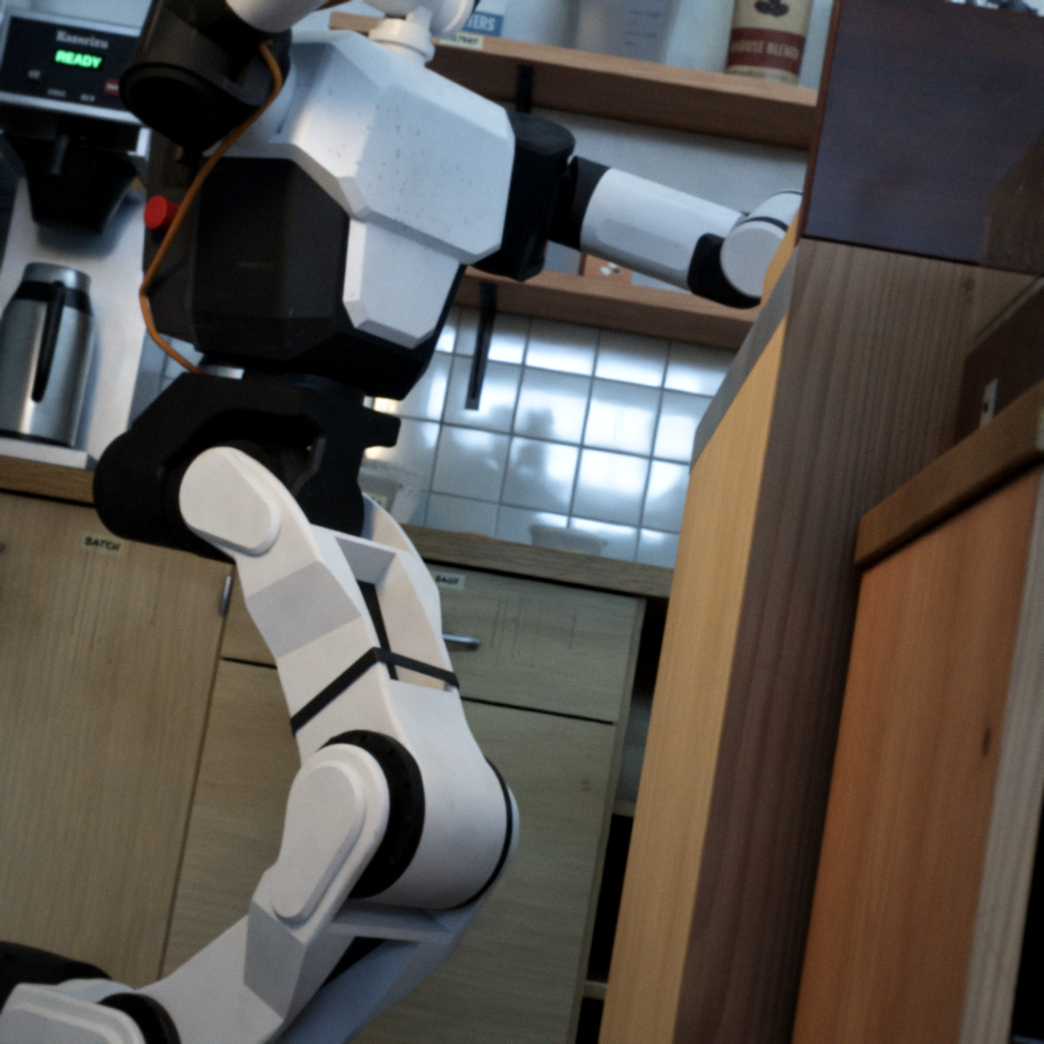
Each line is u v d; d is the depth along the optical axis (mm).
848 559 1262
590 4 3519
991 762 841
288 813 1960
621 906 1863
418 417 3640
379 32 2161
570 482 3631
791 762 1250
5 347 3243
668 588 3017
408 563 2122
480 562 3019
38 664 3020
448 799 1937
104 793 3002
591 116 3701
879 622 1160
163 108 1991
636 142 3697
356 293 2081
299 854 1930
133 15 3713
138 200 3447
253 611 2061
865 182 1287
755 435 1354
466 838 1950
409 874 1919
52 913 2985
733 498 1435
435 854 1927
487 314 3656
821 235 1283
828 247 1281
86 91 3207
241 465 2092
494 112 2202
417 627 2085
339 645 2013
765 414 1311
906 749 1022
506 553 3020
